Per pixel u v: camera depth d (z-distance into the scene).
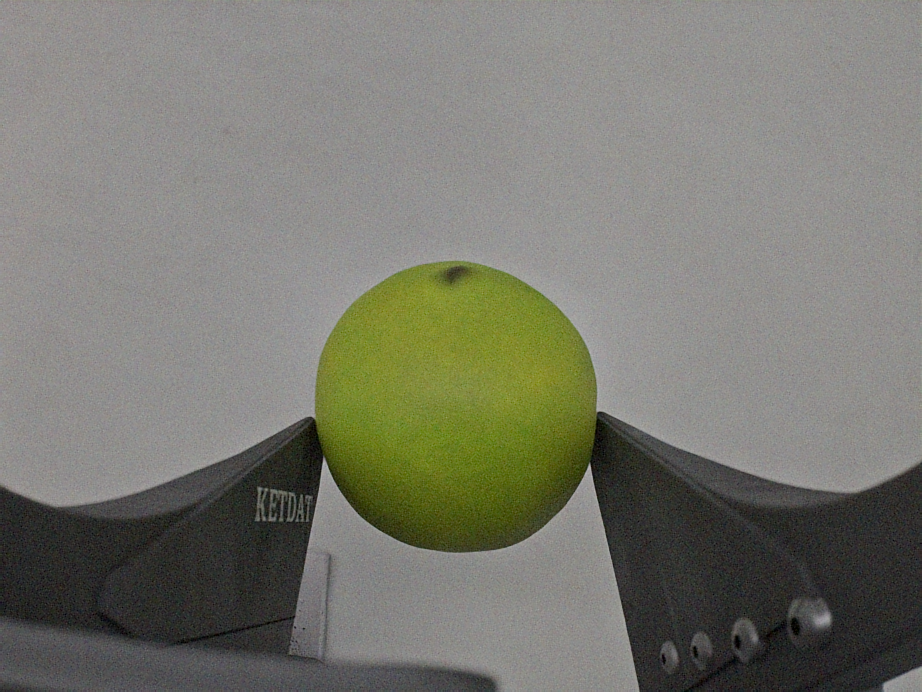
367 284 0.344
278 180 0.354
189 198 0.353
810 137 0.359
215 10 0.376
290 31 0.372
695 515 0.083
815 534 0.054
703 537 0.080
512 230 0.348
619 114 0.360
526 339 0.117
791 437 0.329
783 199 0.352
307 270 0.345
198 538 0.076
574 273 0.344
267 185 0.354
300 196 0.352
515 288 0.127
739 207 0.351
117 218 0.352
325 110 0.361
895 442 0.327
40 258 0.348
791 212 0.350
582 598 0.316
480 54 0.367
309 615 0.305
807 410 0.331
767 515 0.065
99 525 0.054
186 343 0.339
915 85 0.369
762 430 0.329
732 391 0.333
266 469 0.104
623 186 0.352
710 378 0.334
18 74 0.373
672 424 0.330
